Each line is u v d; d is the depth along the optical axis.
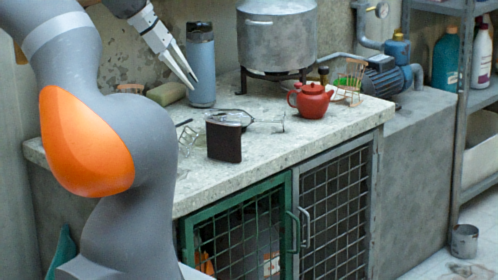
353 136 2.454
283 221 2.341
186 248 2.086
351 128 2.434
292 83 2.740
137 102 1.532
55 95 1.500
